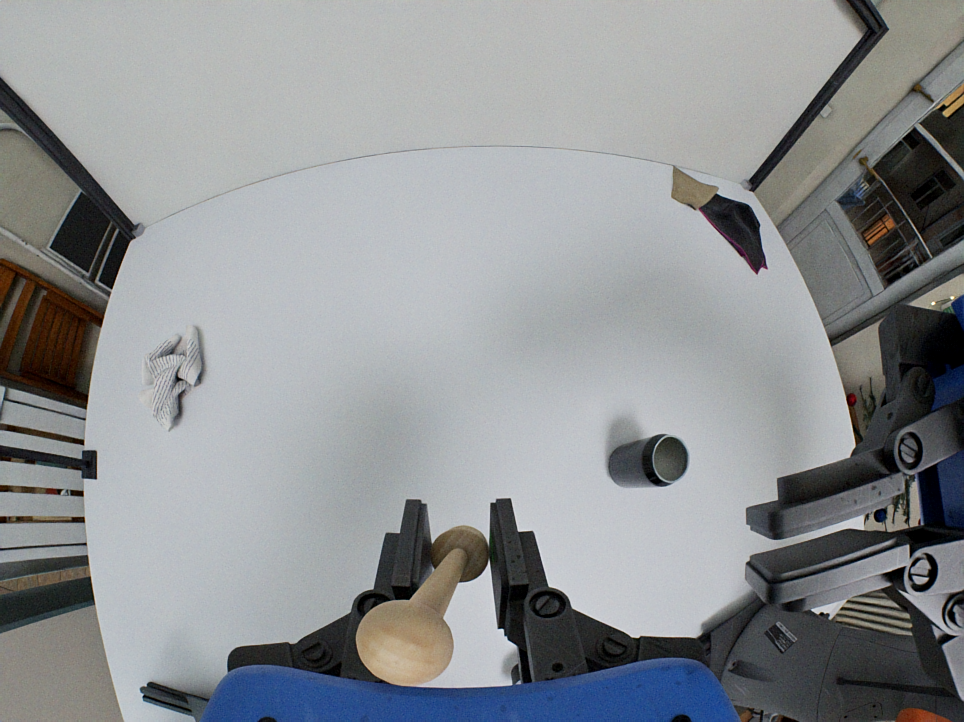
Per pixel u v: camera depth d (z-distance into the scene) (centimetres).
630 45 40.8
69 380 60.6
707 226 66.9
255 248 51.3
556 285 54.6
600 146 68.5
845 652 15.7
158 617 26.0
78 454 43.5
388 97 48.9
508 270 54.5
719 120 56.8
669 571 40.7
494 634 36.0
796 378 56.0
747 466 47.7
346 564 37.2
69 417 42.7
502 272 54.2
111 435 35.0
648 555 41.5
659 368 51.8
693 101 52.6
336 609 34.5
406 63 42.5
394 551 9.3
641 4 31.2
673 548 42.1
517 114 58.3
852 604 73.6
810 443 51.0
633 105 56.0
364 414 44.4
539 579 8.5
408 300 50.7
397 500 41.1
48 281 50.3
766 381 54.3
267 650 5.1
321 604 34.4
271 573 34.7
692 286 59.0
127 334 41.9
